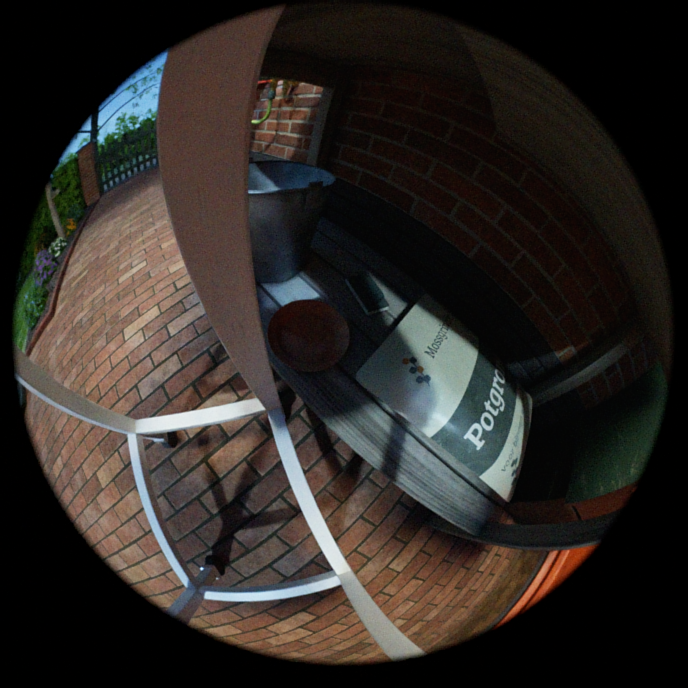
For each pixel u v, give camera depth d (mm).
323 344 413
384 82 255
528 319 424
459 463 334
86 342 359
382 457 320
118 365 404
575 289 269
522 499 340
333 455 490
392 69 205
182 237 53
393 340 389
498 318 500
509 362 530
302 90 377
